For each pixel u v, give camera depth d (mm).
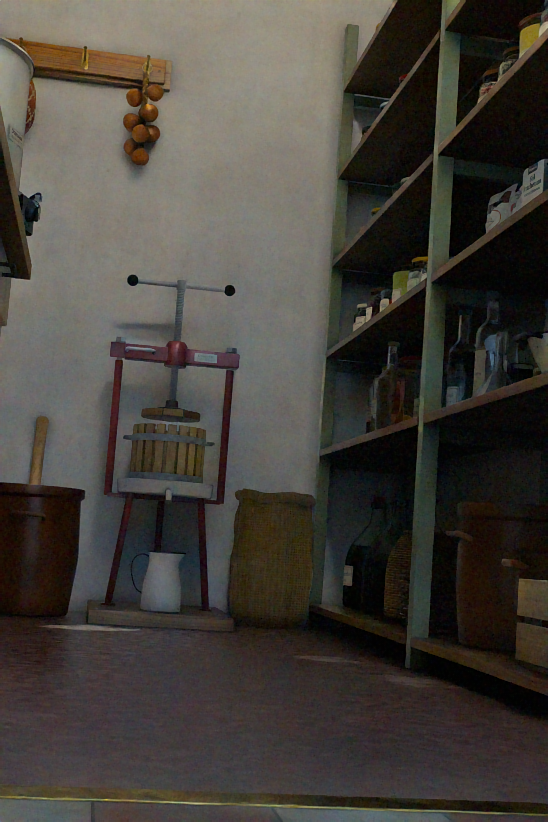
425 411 2517
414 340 3259
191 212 3692
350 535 3671
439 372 2532
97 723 1481
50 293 3587
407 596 2650
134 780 1155
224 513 3609
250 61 3779
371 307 3339
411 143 3352
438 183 2578
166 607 3118
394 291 3103
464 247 3333
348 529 3672
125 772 1190
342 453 3443
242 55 3776
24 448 3524
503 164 2650
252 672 2186
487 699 2024
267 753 1355
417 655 2458
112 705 1644
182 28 3751
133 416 3592
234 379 3659
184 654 2432
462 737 1578
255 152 3750
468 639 2292
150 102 3706
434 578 2574
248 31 3789
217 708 1687
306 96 3800
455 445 2943
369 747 1445
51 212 3614
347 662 2507
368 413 3535
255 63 3781
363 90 3733
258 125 3761
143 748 1331
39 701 1634
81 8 3700
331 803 1100
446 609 2576
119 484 3350
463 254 2327
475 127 2399
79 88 3671
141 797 1069
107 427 3575
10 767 1175
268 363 3684
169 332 3639
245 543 3358
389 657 2696
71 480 3539
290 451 3666
